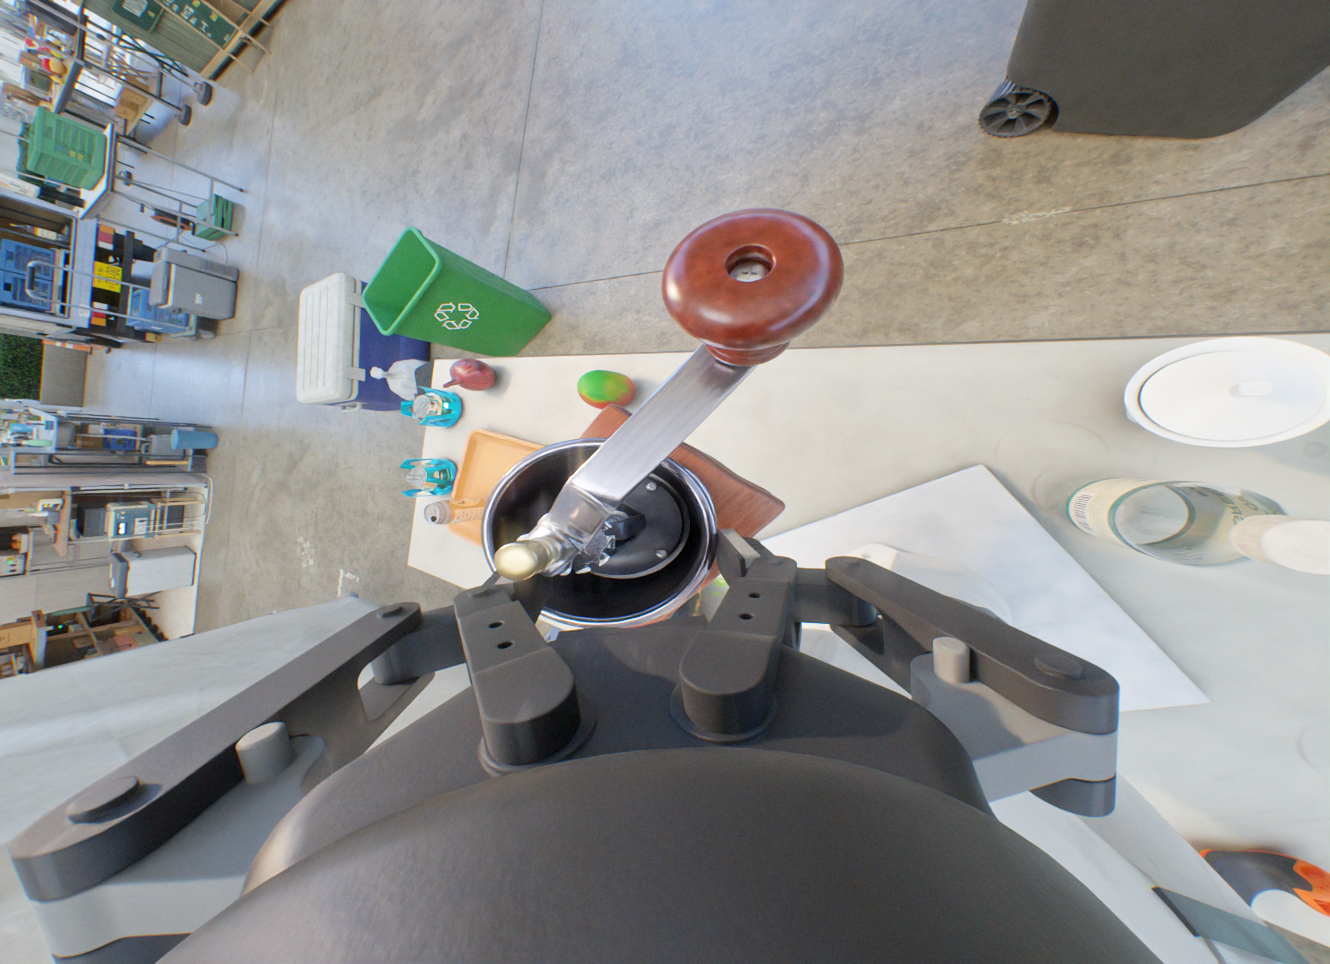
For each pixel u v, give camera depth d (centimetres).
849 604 10.0
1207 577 32.3
